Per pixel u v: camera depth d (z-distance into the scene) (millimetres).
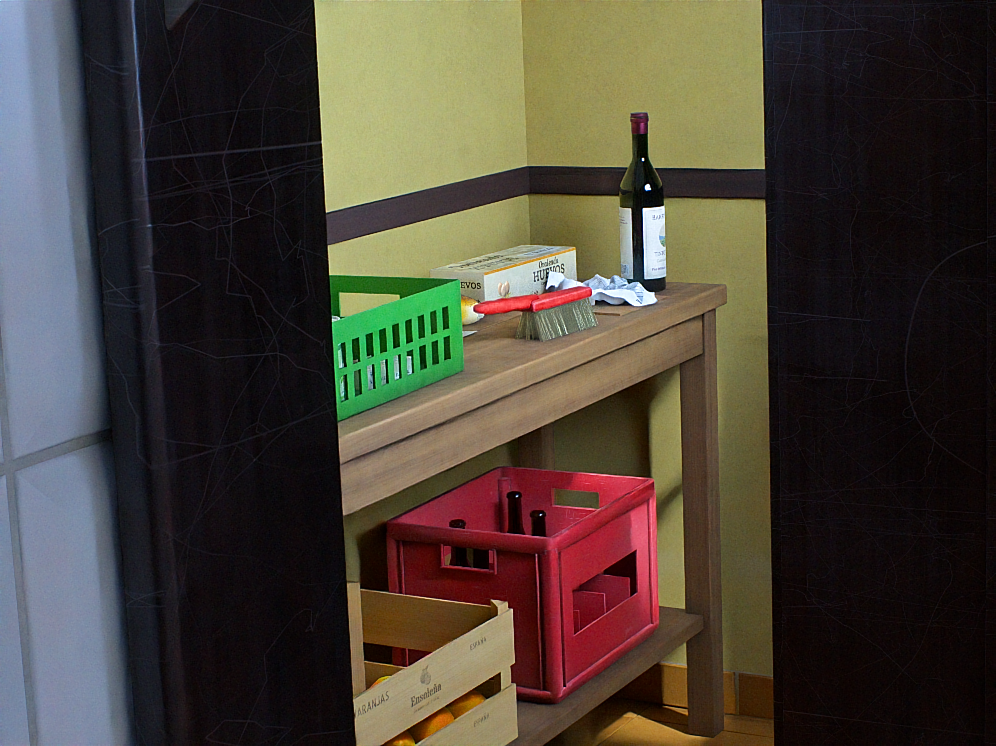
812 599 1290
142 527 414
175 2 402
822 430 1266
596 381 3375
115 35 396
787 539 1290
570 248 3762
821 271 1248
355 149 3464
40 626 406
